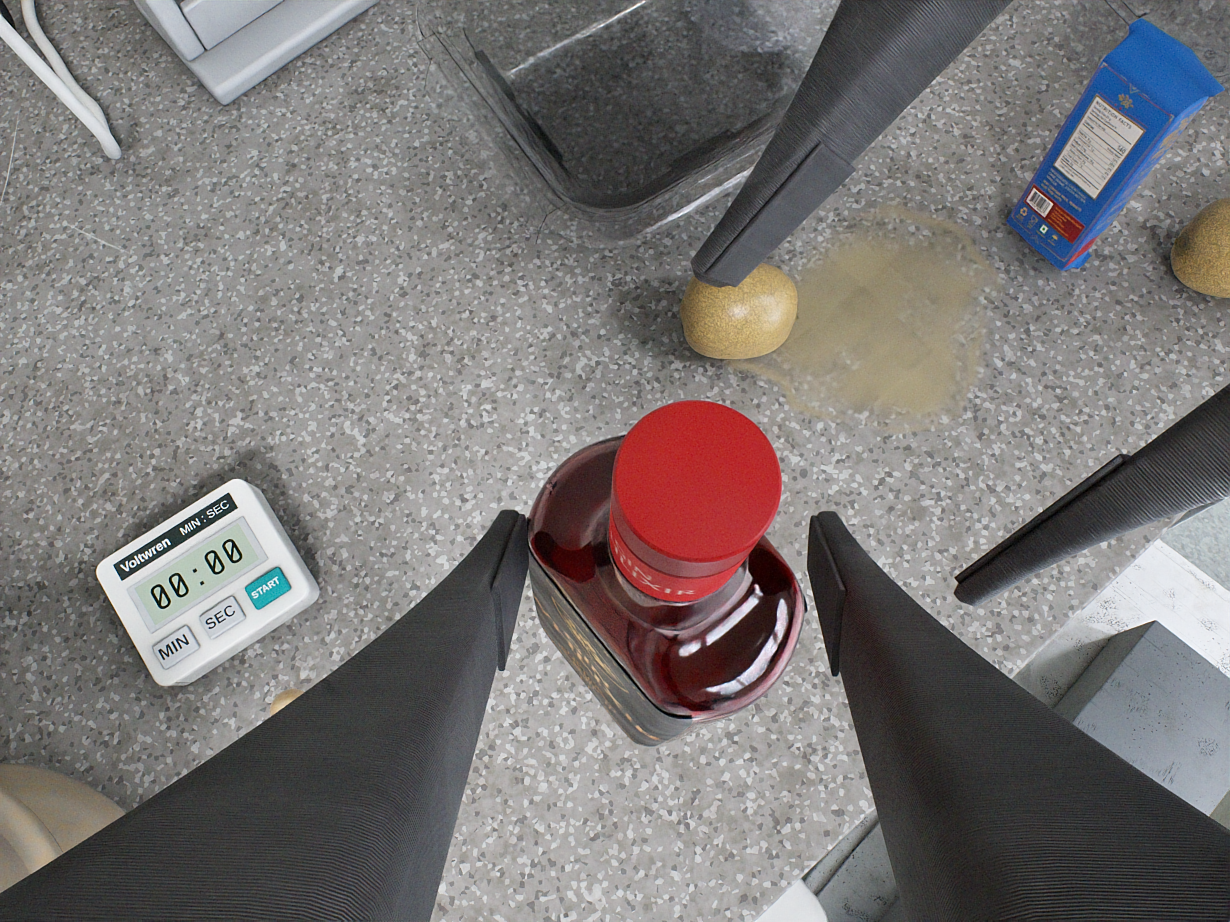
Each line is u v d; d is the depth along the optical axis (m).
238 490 0.394
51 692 0.397
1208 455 0.113
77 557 0.416
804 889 0.408
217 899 0.079
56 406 0.442
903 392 0.413
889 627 0.120
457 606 0.128
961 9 0.134
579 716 0.378
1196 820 0.086
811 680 0.376
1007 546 0.129
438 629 0.122
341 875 0.083
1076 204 0.388
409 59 0.496
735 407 0.417
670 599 0.135
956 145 0.454
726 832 0.359
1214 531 1.271
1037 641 0.374
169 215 0.474
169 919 0.077
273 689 0.390
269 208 0.471
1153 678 0.978
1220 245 0.383
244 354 0.444
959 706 0.104
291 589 0.385
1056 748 0.096
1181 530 1.275
